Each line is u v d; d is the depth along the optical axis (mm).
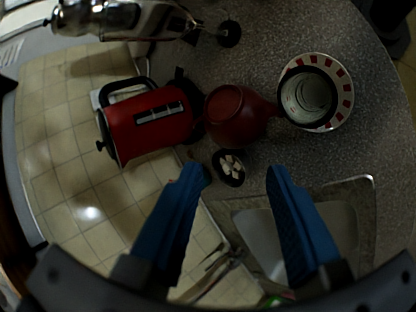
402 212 104
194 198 77
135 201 396
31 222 168
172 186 72
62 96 323
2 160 132
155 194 441
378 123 127
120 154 254
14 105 180
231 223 449
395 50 319
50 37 286
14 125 181
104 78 437
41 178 231
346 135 169
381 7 173
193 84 342
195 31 276
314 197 233
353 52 120
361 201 167
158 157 487
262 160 293
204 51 288
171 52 359
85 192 313
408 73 317
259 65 226
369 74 116
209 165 418
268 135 265
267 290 491
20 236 117
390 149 120
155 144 304
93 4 181
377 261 136
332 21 119
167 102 299
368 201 156
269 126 257
